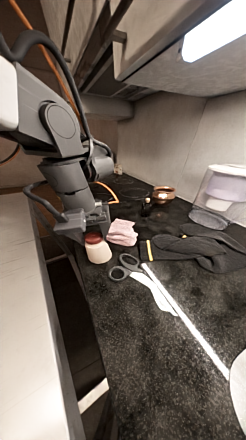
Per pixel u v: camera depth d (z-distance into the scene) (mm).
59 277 1106
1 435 123
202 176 549
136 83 324
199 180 568
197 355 187
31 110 112
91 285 275
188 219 511
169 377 170
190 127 517
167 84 326
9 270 276
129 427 140
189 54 179
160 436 136
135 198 685
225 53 207
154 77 291
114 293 261
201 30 156
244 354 311
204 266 312
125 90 604
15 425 128
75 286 1041
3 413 133
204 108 450
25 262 294
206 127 466
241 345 197
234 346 196
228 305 245
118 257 341
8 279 259
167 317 227
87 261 328
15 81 98
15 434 124
